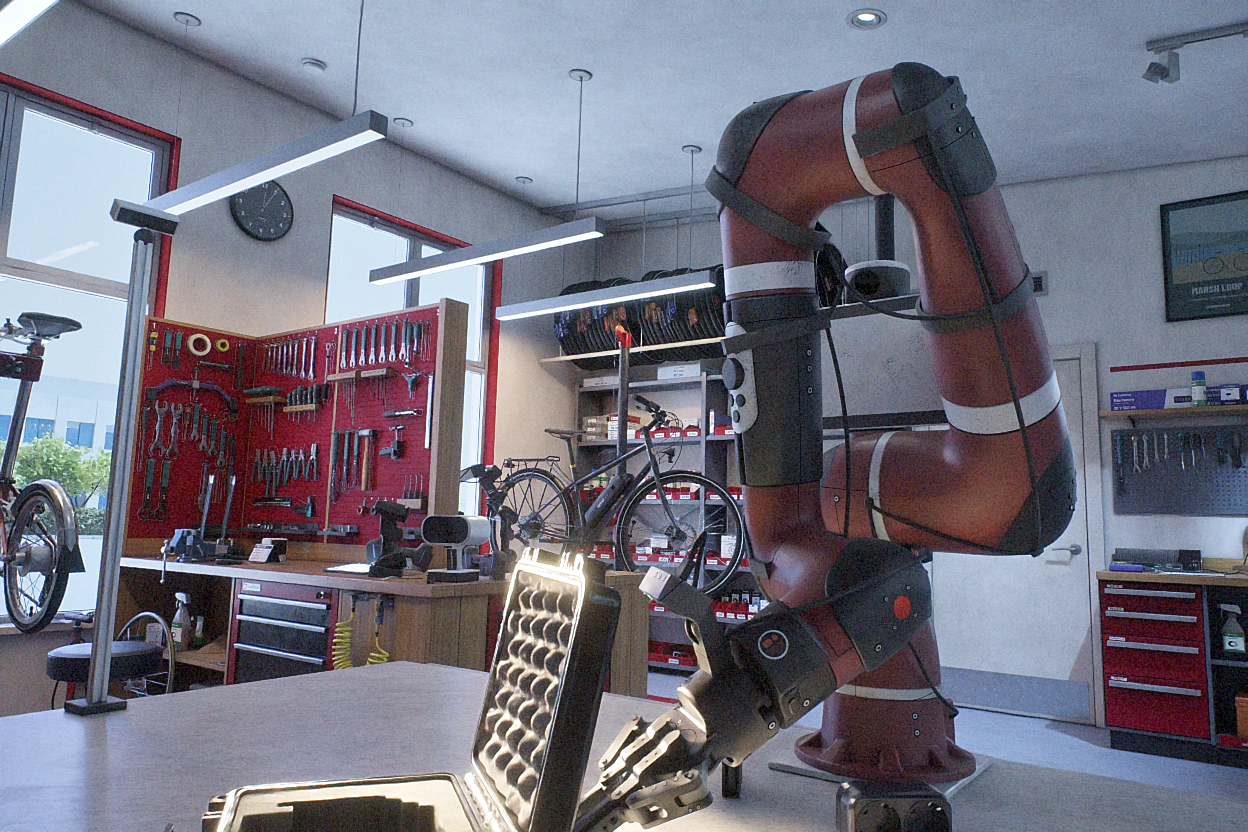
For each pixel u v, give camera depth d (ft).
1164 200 16.649
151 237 4.361
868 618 2.255
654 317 19.901
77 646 10.360
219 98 16.077
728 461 21.611
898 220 19.754
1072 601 16.755
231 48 15.365
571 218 23.725
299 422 14.747
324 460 14.198
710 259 22.658
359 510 13.408
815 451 2.755
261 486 15.194
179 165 15.403
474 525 10.139
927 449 3.014
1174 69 12.269
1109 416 16.111
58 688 13.416
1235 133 15.107
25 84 13.578
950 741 3.375
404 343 13.277
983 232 2.420
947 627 18.060
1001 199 2.485
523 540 17.282
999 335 2.267
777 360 2.675
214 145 15.947
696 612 2.169
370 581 10.052
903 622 2.298
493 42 14.281
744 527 2.824
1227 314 15.768
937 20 12.445
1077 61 13.211
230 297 16.027
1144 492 16.206
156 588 14.392
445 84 16.034
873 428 3.515
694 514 22.008
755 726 2.174
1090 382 16.971
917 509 2.980
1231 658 13.805
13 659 12.962
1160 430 16.174
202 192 13.110
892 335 3.511
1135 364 16.604
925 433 3.110
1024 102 14.678
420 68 15.472
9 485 8.854
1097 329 17.065
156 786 2.954
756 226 2.666
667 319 19.693
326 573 11.096
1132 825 2.795
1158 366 16.372
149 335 14.310
